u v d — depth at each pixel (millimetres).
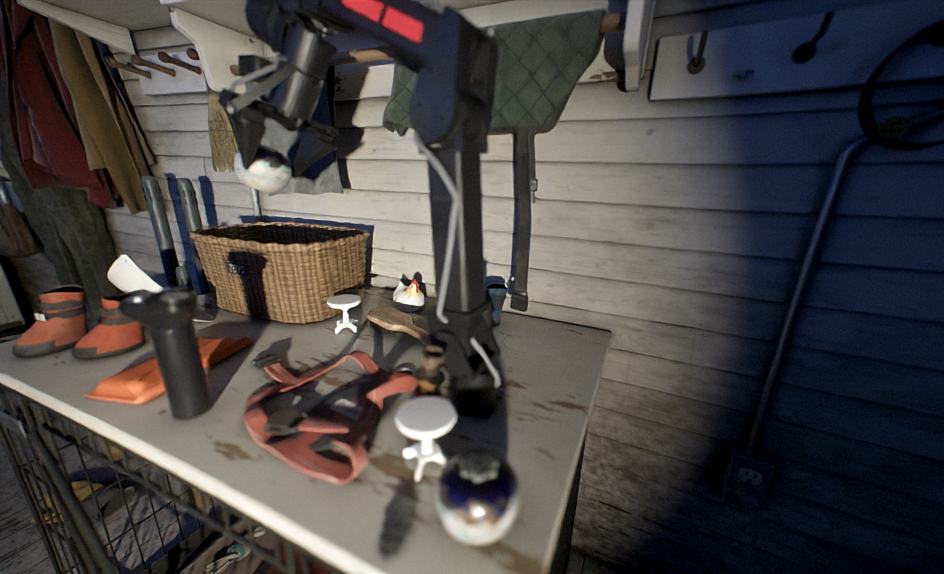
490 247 841
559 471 398
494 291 739
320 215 1043
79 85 1145
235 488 367
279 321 764
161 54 967
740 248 637
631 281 728
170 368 440
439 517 341
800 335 636
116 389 510
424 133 389
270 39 484
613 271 738
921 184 535
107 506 1075
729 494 718
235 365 592
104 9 999
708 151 620
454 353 449
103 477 1179
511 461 410
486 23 693
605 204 716
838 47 515
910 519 647
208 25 822
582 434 458
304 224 953
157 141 1260
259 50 923
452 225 403
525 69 589
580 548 961
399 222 935
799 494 704
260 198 1122
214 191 1208
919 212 540
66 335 626
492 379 476
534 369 607
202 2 738
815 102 552
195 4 749
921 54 489
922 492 629
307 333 714
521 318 821
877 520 665
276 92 490
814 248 580
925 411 597
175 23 778
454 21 342
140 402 492
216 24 835
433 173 415
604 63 630
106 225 1553
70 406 490
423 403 403
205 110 1123
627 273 728
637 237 702
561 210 752
